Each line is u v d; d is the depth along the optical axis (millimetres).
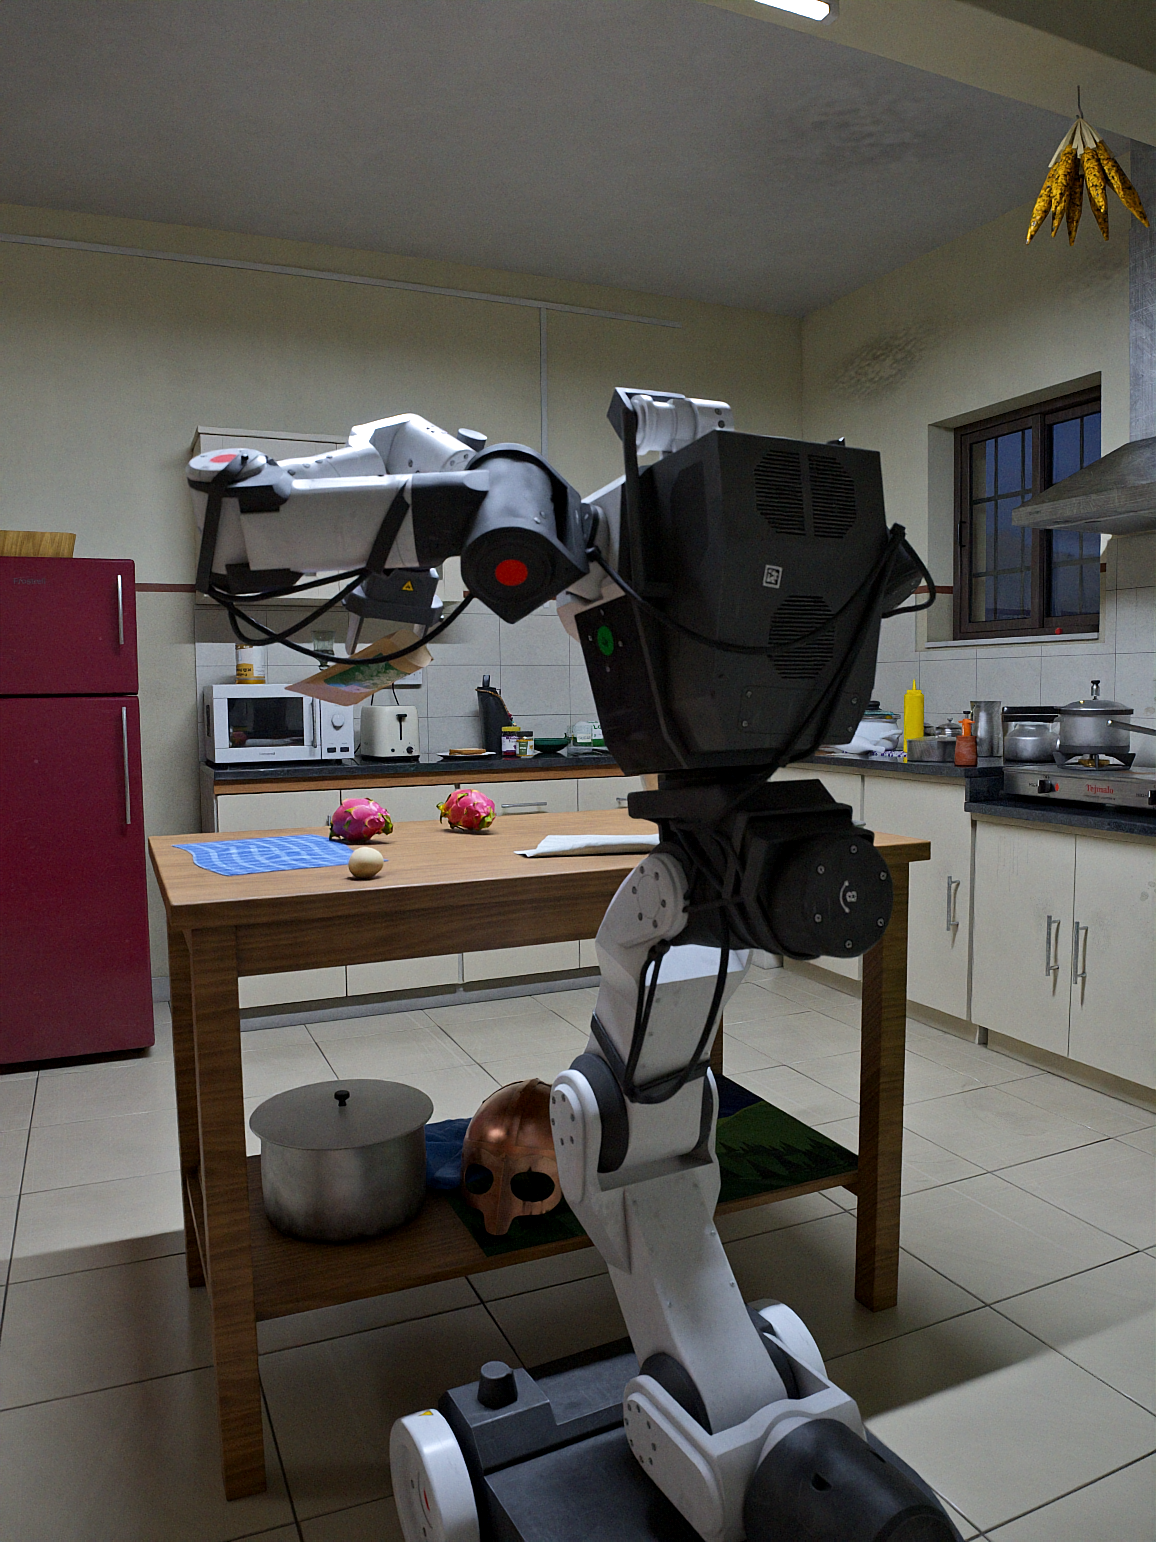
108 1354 1742
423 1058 3227
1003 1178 2368
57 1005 3089
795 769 4000
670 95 2909
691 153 3242
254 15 2506
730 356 4609
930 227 3770
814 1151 1978
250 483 1011
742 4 2074
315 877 1499
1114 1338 1753
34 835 3036
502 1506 1192
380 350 3997
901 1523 926
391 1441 1353
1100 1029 2786
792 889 961
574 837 1877
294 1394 1648
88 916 3110
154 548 3724
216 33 2573
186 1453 1507
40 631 3007
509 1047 3322
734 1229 2170
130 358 3647
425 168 3320
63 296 3545
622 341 4397
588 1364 1425
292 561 1035
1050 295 3490
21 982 3046
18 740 3003
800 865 964
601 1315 1868
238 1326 1403
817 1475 995
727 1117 2147
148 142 3098
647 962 1126
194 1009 1369
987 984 3154
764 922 993
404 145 3171
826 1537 944
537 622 4320
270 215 3629
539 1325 1839
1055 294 3471
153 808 3781
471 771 3702
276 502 1012
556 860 1633
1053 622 3766
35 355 3525
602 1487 1221
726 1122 2122
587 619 1130
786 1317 1517
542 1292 1944
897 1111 1842
